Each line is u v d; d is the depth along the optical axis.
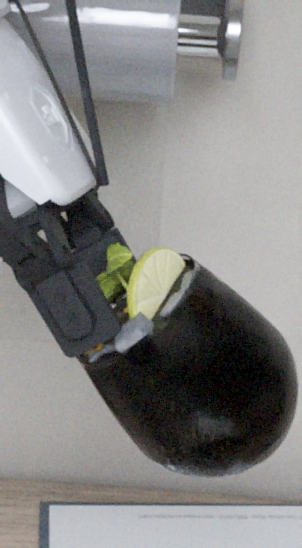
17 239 0.611
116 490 1.039
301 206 0.936
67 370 1.011
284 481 1.051
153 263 0.658
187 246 0.956
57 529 0.988
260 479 1.051
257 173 0.926
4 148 0.624
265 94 0.898
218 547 0.981
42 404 1.027
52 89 0.696
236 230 0.948
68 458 1.050
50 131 0.655
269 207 0.938
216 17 0.797
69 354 0.652
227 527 1.001
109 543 0.977
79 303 0.638
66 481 1.061
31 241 0.617
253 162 0.922
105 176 0.680
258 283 0.967
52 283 0.638
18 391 1.022
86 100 0.665
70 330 0.642
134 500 1.029
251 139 0.914
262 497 1.059
